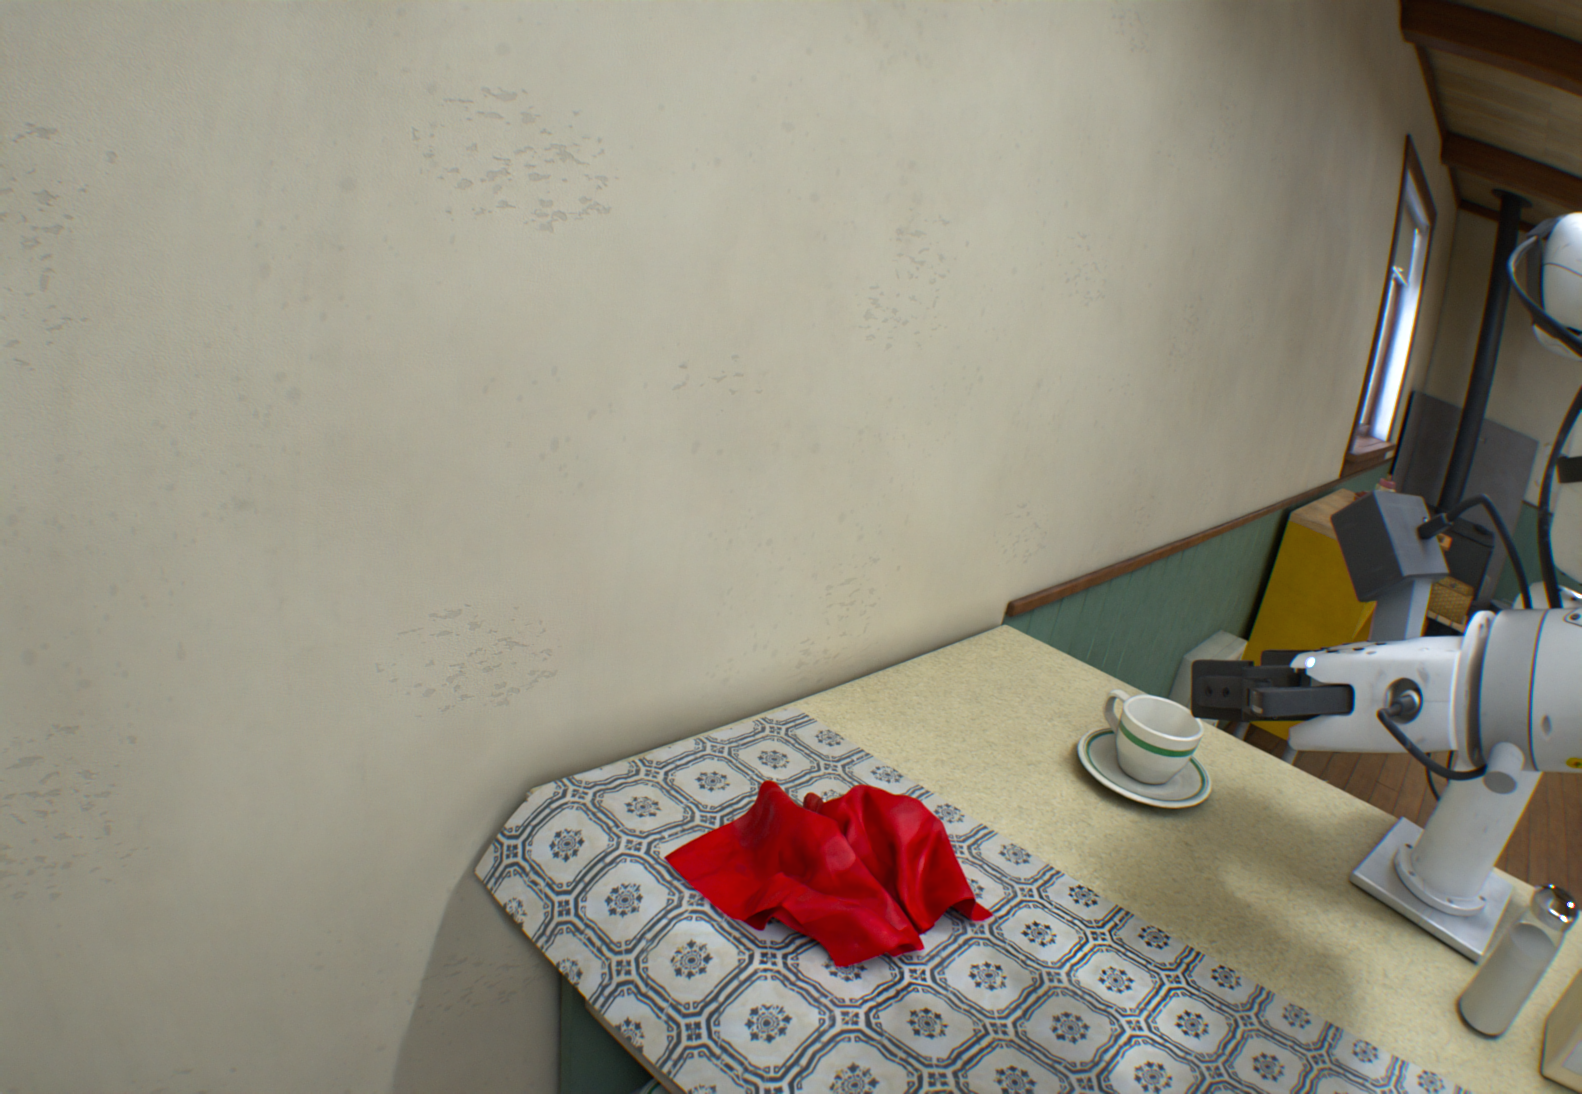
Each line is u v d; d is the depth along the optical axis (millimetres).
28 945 405
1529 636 303
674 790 736
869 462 883
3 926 388
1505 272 4020
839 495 868
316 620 531
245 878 538
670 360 668
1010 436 1059
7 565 361
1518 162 3137
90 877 441
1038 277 986
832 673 967
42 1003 416
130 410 397
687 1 552
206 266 404
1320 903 689
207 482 448
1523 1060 468
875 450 883
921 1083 477
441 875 675
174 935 501
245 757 517
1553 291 427
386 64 431
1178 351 1363
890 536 952
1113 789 815
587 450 644
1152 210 1142
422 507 563
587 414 633
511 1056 815
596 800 696
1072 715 981
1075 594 1367
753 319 711
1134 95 1012
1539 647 295
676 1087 735
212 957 529
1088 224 1028
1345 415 2743
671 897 609
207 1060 541
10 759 383
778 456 789
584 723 736
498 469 596
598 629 712
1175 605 1804
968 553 1082
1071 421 1161
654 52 553
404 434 536
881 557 954
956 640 1139
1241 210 1400
